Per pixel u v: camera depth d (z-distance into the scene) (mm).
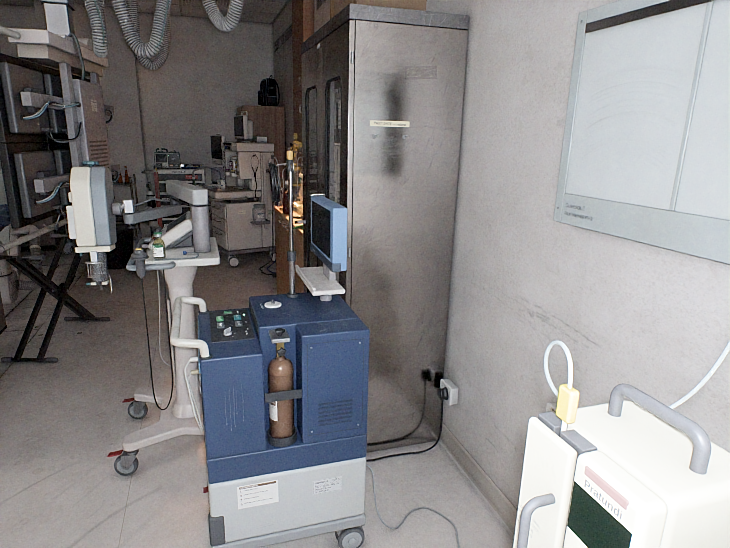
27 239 2599
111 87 6301
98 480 2210
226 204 5553
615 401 476
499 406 2009
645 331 1315
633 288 1343
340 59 2048
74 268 3687
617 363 1412
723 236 1014
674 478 393
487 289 2040
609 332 1433
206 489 2010
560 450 442
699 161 1057
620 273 1382
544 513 469
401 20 1955
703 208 1055
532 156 1714
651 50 1151
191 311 2325
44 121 2497
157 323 4032
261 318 1684
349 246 2139
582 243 1513
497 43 1868
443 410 2501
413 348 2366
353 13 1896
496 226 1950
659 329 1273
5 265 3824
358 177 2070
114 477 2232
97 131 2841
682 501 373
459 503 2119
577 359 1565
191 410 2408
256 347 1566
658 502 368
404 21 1960
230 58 6796
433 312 2347
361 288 2205
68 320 4042
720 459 418
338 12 2188
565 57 1533
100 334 3790
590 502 410
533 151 1707
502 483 2023
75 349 3522
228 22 2635
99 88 2891
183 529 1948
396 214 2163
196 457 2381
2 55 2195
